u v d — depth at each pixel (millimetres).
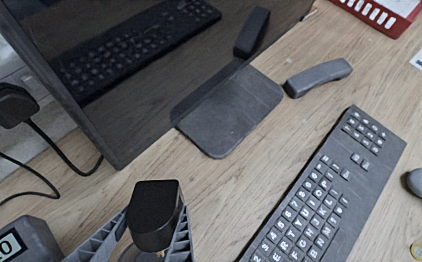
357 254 451
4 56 299
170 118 390
